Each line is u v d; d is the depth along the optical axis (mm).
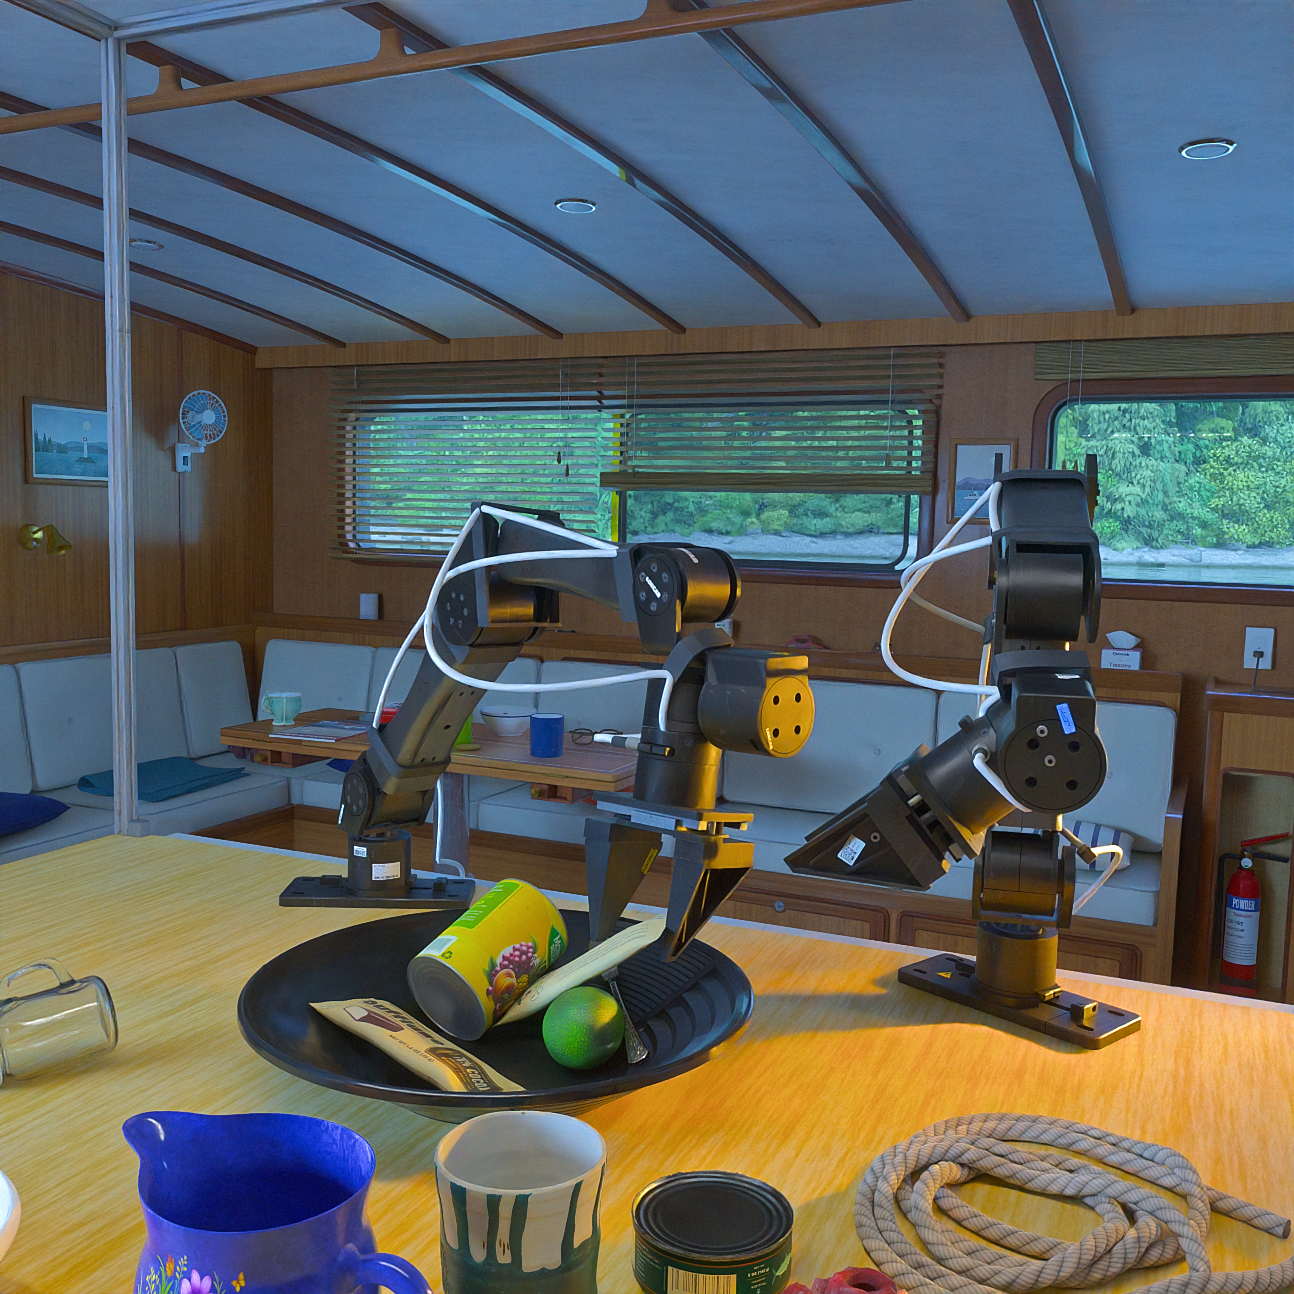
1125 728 3548
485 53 1872
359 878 1281
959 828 812
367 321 4338
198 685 4539
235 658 4724
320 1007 907
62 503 4099
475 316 4167
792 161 2608
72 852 1455
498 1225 559
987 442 3826
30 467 3962
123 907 1259
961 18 1890
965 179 2672
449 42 2036
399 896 1283
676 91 2238
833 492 4009
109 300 1476
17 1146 785
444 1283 586
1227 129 2326
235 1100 853
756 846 3624
